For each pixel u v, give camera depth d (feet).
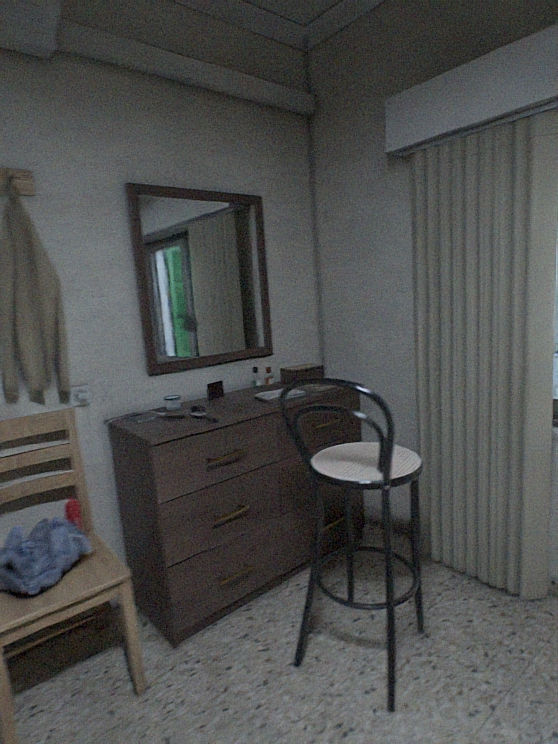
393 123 6.587
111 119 6.248
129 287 6.606
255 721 4.857
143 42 6.434
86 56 5.947
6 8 4.982
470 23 6.113
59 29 5.570
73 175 6.004
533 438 5.935
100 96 6.133
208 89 7.133
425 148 6.447
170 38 6.676
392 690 4.871
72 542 5.124
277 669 5.512
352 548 6.211
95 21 6.014
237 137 7.540
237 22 7.327
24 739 4.834
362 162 7.762
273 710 4.972
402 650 5.669
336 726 4.740
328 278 8.769
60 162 5.892
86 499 6.047
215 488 6.069
